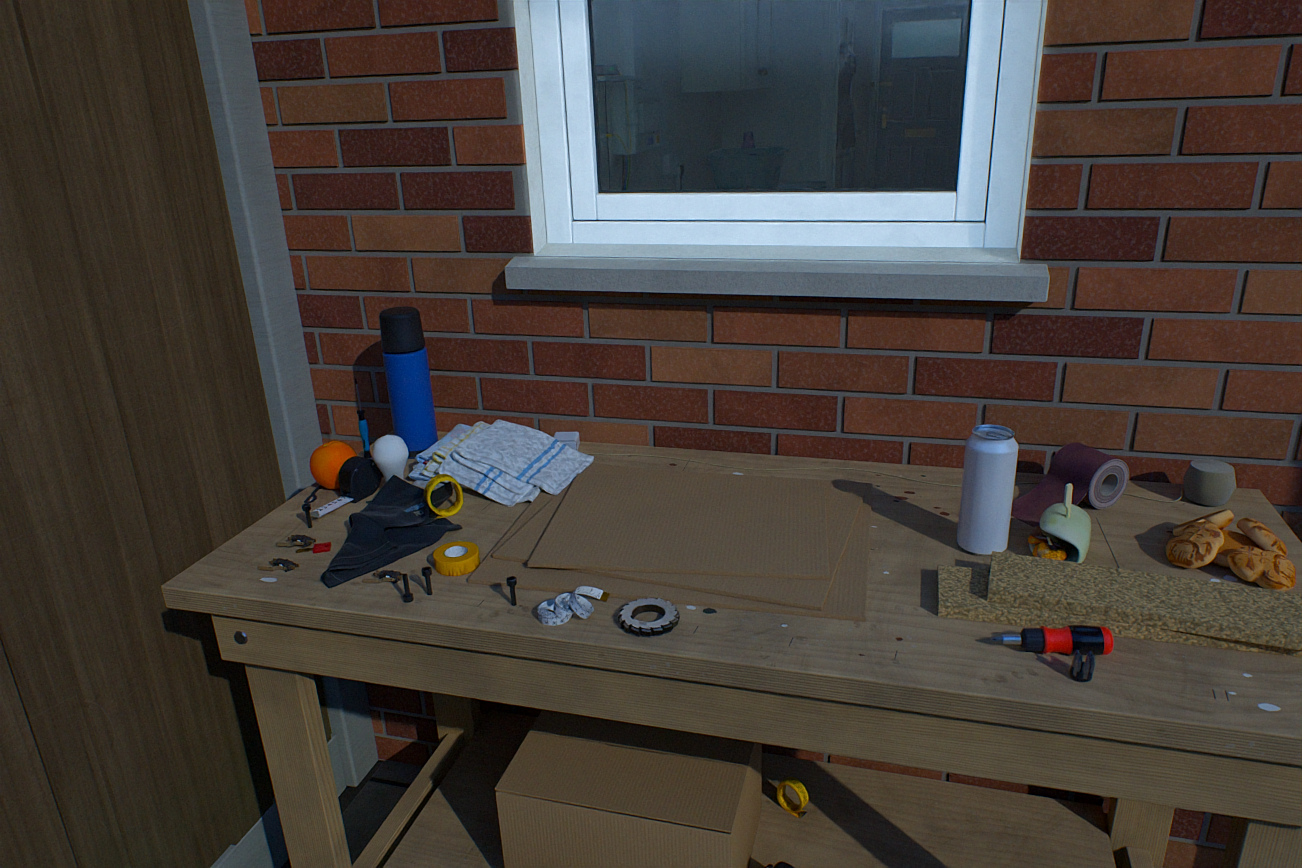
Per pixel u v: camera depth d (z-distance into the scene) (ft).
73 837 4.620
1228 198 4.254
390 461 4.792
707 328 5.178
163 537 5.013
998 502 3.982
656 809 4.585
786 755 6.067
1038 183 4.448
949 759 3.394
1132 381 4.652
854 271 4.724
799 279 4.795
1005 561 3.815
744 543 4.150
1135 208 4.379
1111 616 3.478
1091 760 3.238
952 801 5.531
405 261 5.534
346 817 6.600
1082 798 5.582
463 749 6.331
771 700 3.516
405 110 5.191
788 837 5.316
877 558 4.117
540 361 5.526
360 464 4.854
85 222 4.417
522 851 4.874
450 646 3.781
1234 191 4.237
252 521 5.695
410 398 5.292
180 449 5.090
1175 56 4.114
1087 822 5.339
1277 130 4.111
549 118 5.201
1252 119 4.122
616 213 5.308
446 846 5.347
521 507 4.751
